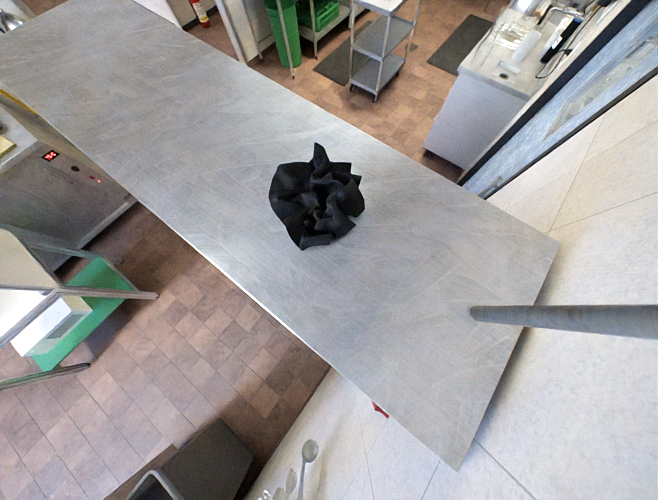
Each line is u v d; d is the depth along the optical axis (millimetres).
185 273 1987
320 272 294
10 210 1466
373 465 402
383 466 375
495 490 207
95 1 505
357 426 571
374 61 2674
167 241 2090
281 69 2862
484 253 300
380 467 380
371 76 2589
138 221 2162
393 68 2630
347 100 2671
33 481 1517
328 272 293
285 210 313
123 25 475
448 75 2798
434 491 261
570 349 228
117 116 388
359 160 353
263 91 406
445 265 295
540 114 1178
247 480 1509
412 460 325
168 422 1621
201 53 442
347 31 3109
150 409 1649
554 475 177
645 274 212
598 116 488
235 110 391
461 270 293
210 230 315
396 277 291
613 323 131
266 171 347
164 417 1632
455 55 2913
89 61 437
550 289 301
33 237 1624
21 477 1525
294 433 1280
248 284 289
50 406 1661
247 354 1766
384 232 312
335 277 291
